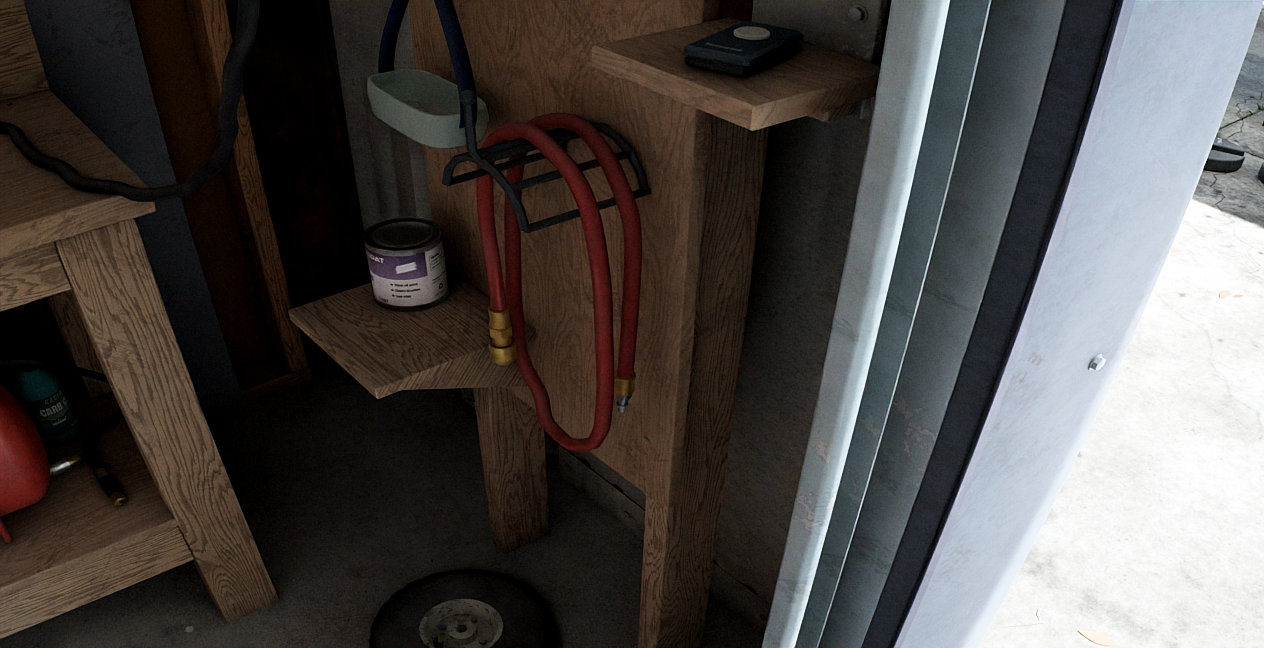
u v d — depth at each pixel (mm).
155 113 1571
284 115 1898
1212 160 3040
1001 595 1144
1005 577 1102
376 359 1151
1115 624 1586
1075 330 777
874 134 597
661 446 1110
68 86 1457
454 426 1994
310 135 1957
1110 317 814
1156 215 751
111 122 1533
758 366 1273
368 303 1246
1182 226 2747
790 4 713
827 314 1135
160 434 1289
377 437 1961
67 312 1494
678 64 670
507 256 1071
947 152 627
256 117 1864
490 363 1223
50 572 1297
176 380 1259
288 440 1948
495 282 1051
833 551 915
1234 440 1976
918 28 539
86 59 1450
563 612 1613
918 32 540
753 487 1404
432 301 1237
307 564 1684
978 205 674
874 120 593
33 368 1426
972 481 830
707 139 850
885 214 621
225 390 1971
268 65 1818
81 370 1361
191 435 1322
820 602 969
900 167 598
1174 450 1951
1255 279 2514
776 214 1125
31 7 1354
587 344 1131
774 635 957
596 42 877
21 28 1245
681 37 718
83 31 1423
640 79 677
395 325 1208
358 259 2120
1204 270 2546
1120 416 2041
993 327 714
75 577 1329
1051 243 646
